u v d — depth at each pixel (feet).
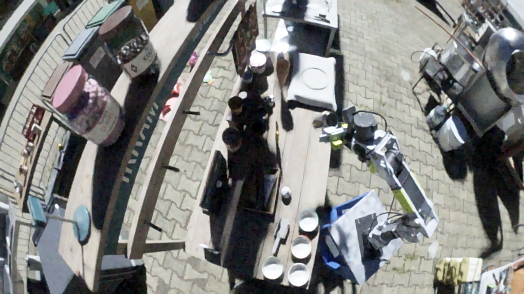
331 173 5.609
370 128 1.476
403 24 9.010
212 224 2.851
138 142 1.444
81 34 4.885
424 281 4.010
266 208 2.927
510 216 4.039
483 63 4.076
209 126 6.288
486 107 4.791
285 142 3.369
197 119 6.406
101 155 0.921
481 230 4.245
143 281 4.306
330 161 5.758
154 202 1.756
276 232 2.794
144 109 1.041
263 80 3.908
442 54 5.128
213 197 2.769
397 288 4.086
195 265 4.629
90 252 0.688
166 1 8.582
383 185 5.398
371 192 2.882
